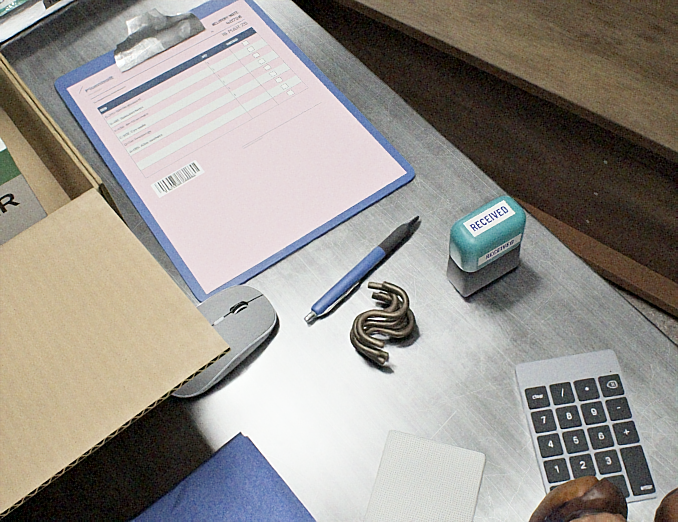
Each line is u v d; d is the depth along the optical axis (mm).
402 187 756
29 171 793
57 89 850
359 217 742
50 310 470
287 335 685
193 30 874
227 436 643
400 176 758
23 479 402
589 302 681
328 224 737
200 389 655
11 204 647
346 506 608
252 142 792
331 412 647
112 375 432
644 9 1487
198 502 610
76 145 812
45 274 490
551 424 619
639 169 1469
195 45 868
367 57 1742
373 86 824
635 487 592
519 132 1606
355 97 818
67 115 834
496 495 604
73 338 454
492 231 633
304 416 647
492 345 667
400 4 1537
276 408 652
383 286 661
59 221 519
